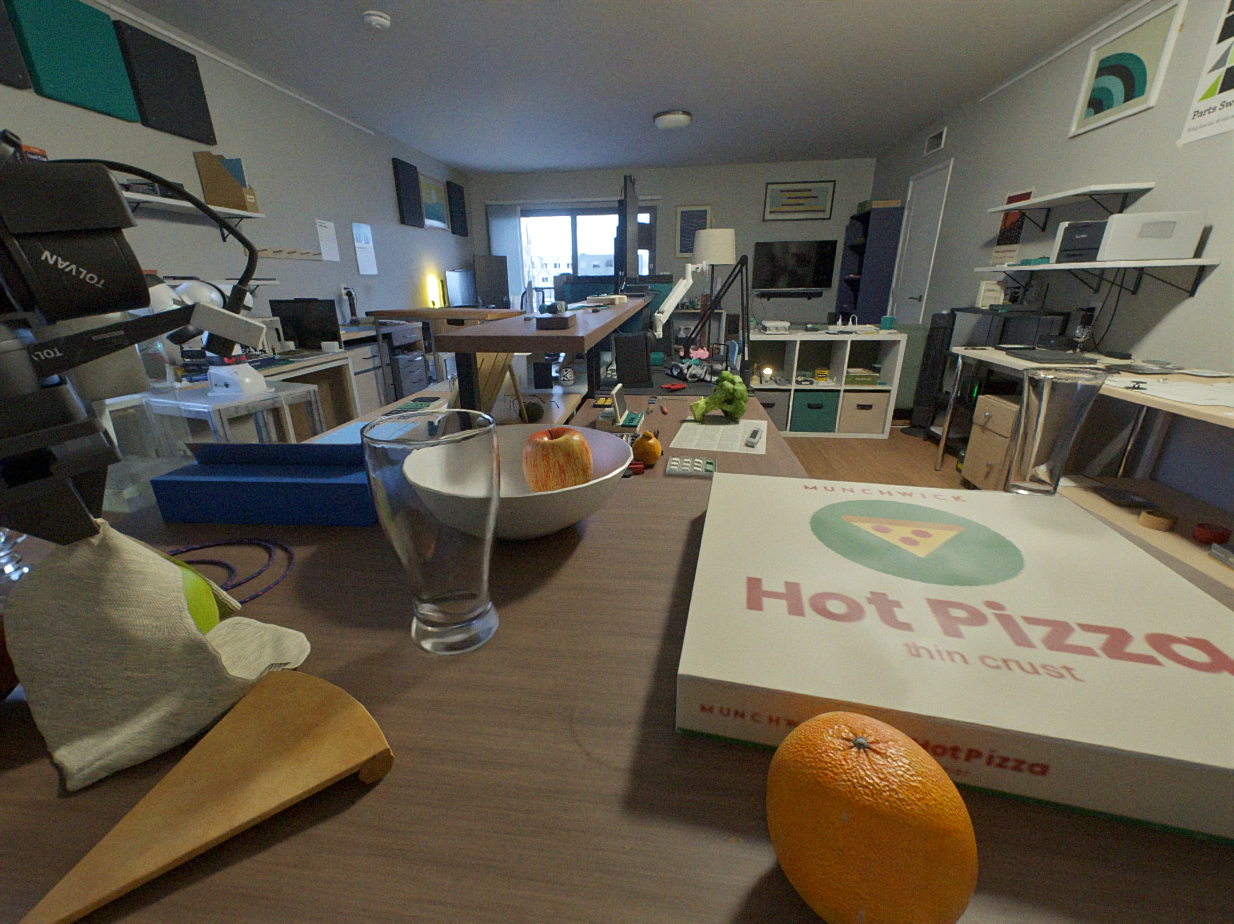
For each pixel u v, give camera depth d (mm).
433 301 5728
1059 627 323
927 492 525
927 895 179
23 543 539
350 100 3989
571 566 480
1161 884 228
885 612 339
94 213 284
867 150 5785
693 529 548
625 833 249
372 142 4673
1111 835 247
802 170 6279
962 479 3203
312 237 3946
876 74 3622
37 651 309
